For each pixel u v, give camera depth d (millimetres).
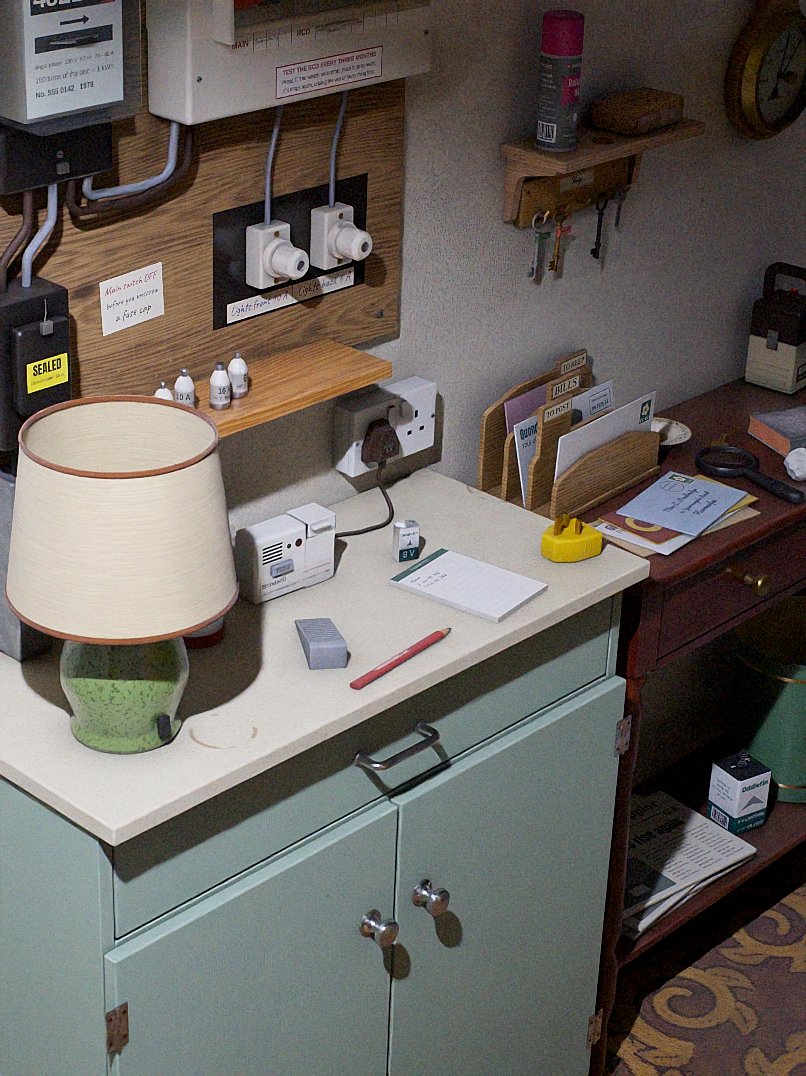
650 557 2695
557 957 2724
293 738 2161
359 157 2467
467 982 2583
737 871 3184
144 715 2099
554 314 2873
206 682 2255
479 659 2354
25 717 2178
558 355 2911
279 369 2431
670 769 3434
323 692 2245
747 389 3217
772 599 2902
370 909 2381
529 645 2477
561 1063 2825
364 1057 2471
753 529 2780
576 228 2847
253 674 2274
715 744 3508
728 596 2805
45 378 2122
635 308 3009
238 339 2419
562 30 2583
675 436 3016
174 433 2120
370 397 2629
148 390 2342
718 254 3120
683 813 3262
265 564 2396
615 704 2624
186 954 2167
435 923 2488
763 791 3261
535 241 2757
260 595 2408
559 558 2532
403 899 2423
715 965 3255
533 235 2784
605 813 2693
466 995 2591
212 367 2403
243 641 2337
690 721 3514
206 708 2207
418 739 2375
